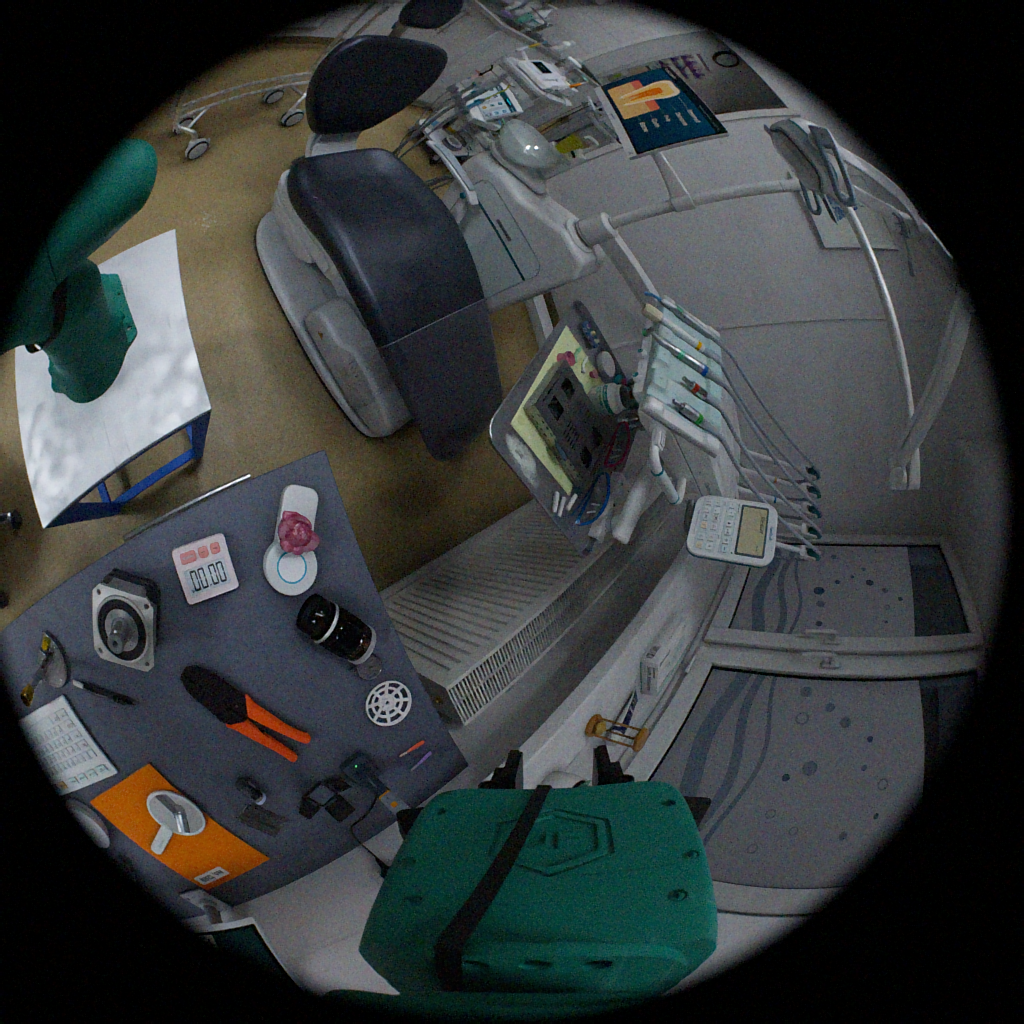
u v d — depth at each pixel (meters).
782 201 0.867
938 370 0.291
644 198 1.340
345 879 0.422
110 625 0.234
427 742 0.660
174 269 0.361
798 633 0.962
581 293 1.852
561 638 1.123
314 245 0.867
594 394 0.796
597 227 0.981
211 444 0.976
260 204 0.934
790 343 1.215
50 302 0.091
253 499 0.466
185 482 0.915
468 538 1.720
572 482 0.766
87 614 0.259
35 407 0.198
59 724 0.151
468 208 1.121
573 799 0.111
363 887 0.405
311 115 0.527
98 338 0.223
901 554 0.916
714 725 0.815
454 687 0.799
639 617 0.895
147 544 0.348
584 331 0.806
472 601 1.133
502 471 1.860
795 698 0.739
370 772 0.525
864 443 1.089
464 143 1.476
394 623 1.118
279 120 0.819
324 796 0.494
